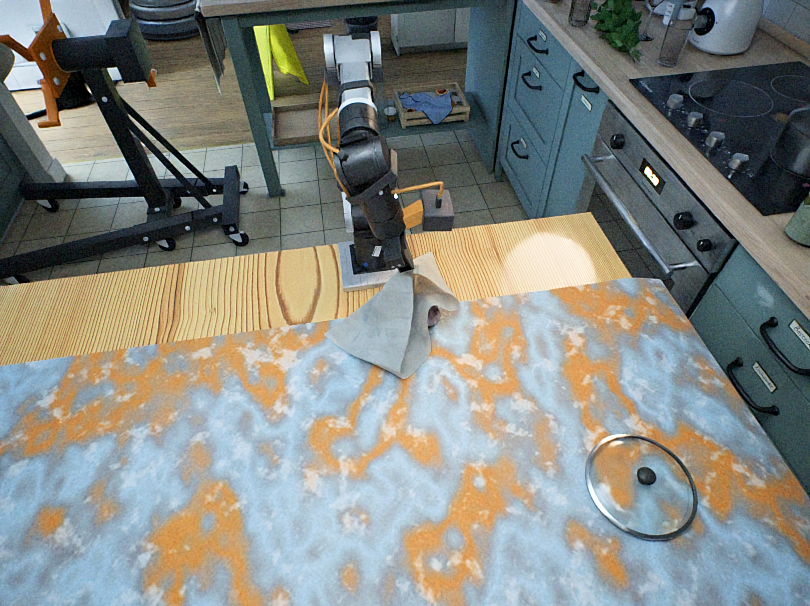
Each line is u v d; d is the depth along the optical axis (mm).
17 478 795
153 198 2234
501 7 2122
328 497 767
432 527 736
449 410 859
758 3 1390
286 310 1015
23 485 788
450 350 941
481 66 2499
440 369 914
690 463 792
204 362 933
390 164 706
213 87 3318
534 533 728
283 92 3257
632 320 978
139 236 2166
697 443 812
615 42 1494
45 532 741
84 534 739
